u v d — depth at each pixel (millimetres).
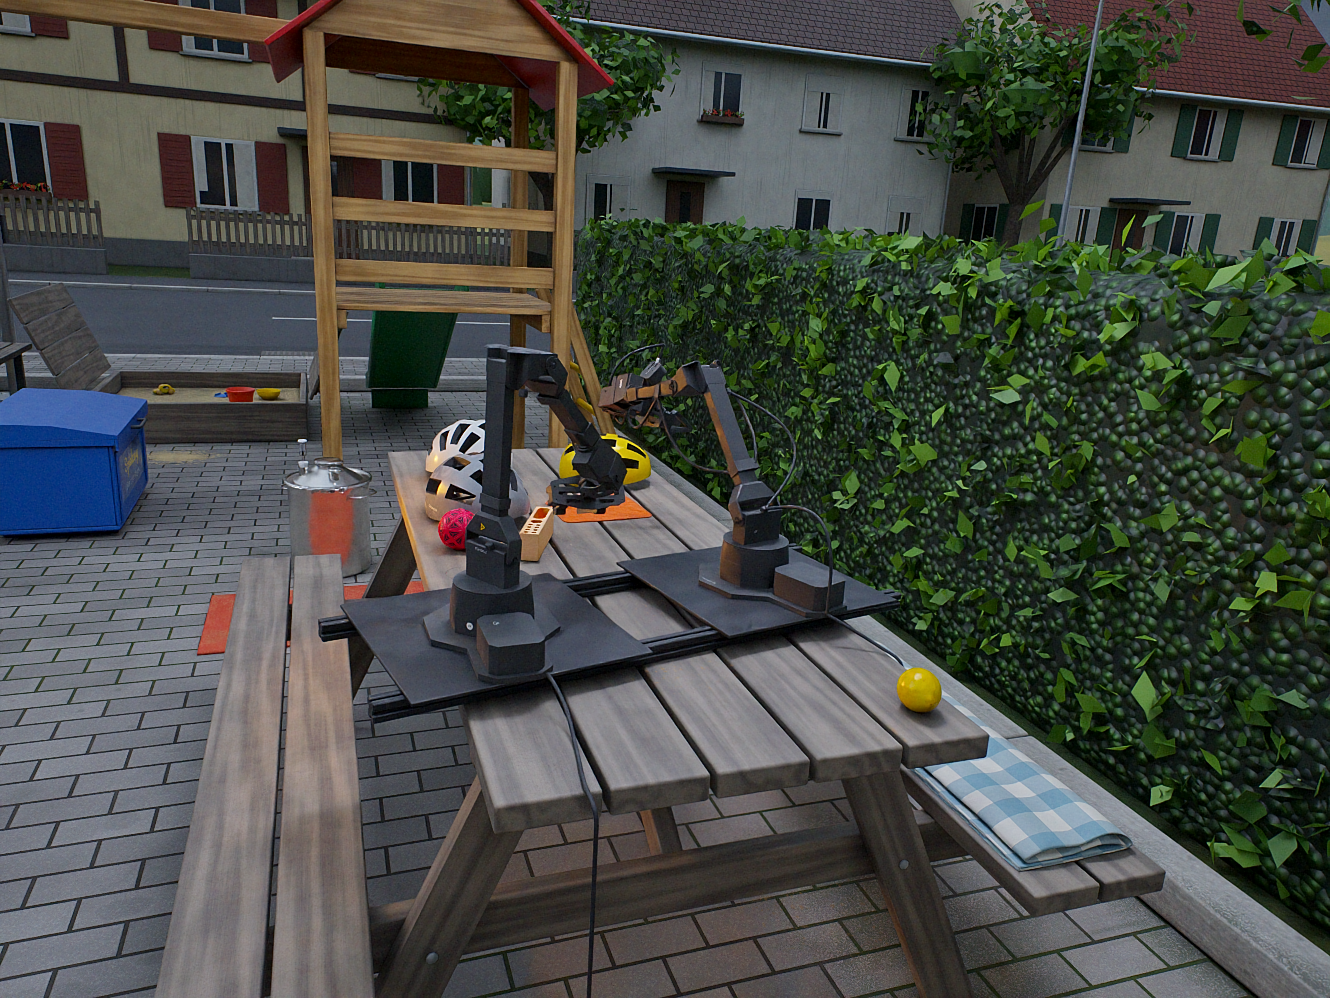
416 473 2554
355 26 3840
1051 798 1701
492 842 1407
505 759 1239
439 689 1334
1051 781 1747
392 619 1551
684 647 1566
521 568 1911
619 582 1821
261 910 1382
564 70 4123
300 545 3736
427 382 6749
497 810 1142
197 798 1629
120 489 4075
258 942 1324
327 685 2028
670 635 1565
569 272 4366
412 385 6773
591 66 4074
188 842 1519
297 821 1581
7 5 3860
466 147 4105
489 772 1209
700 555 1936
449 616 1553
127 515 4235
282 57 4152
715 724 1356
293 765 1736
